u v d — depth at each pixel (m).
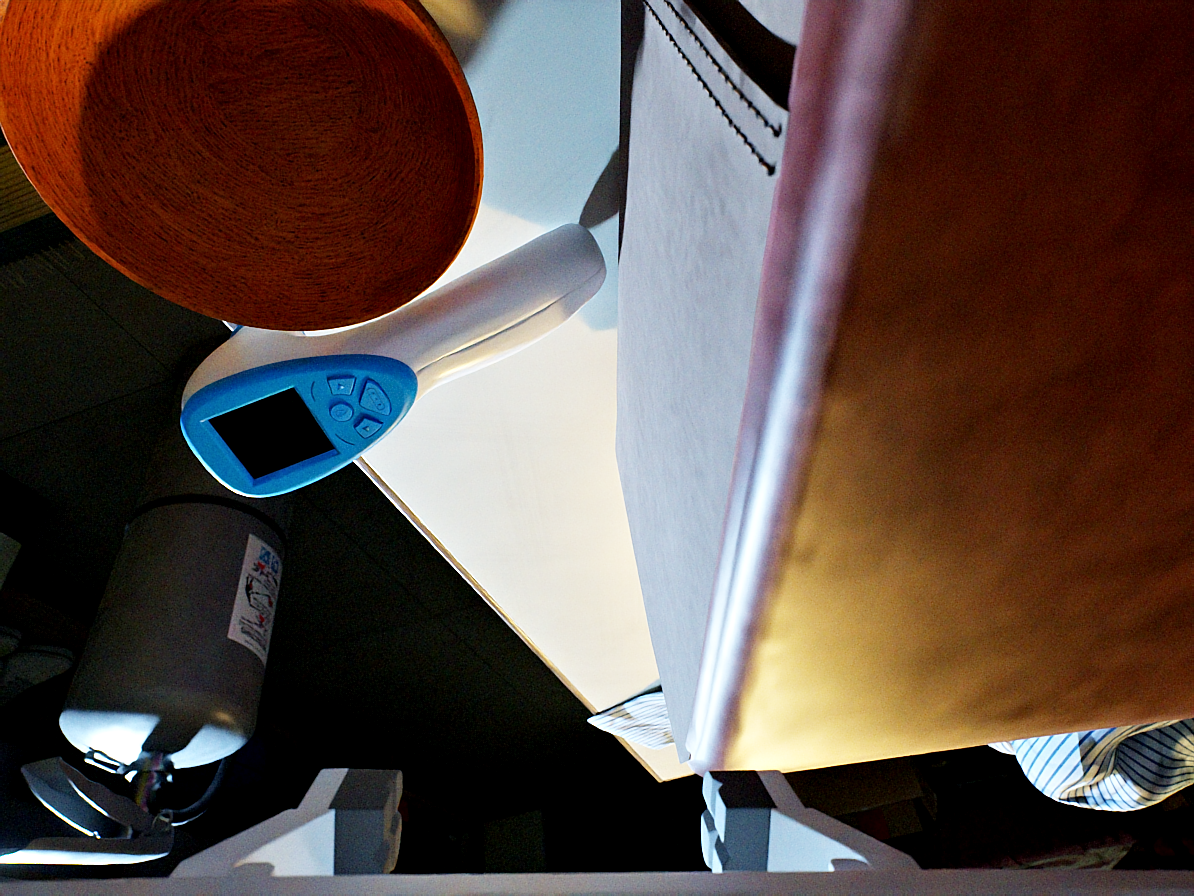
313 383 0.243
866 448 0.124
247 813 2.081
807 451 0.124
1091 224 0.100
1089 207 0.098
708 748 0.205
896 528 0.140
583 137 0.266
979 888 0.098
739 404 0.134
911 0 0.079
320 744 2.095
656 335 0.205
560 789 2.870
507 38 0.239
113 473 1.387
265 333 0.268
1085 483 0.138
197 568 0.917
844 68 0.086
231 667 0.880
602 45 0.244
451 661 2.087
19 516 1.349
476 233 0.289
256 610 0.952
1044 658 0.185
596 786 2.834
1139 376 0.121
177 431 1.065
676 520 0.203
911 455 0.127
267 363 0.246
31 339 1.153
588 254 0.272
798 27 0.101
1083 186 0.096
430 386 0.264
